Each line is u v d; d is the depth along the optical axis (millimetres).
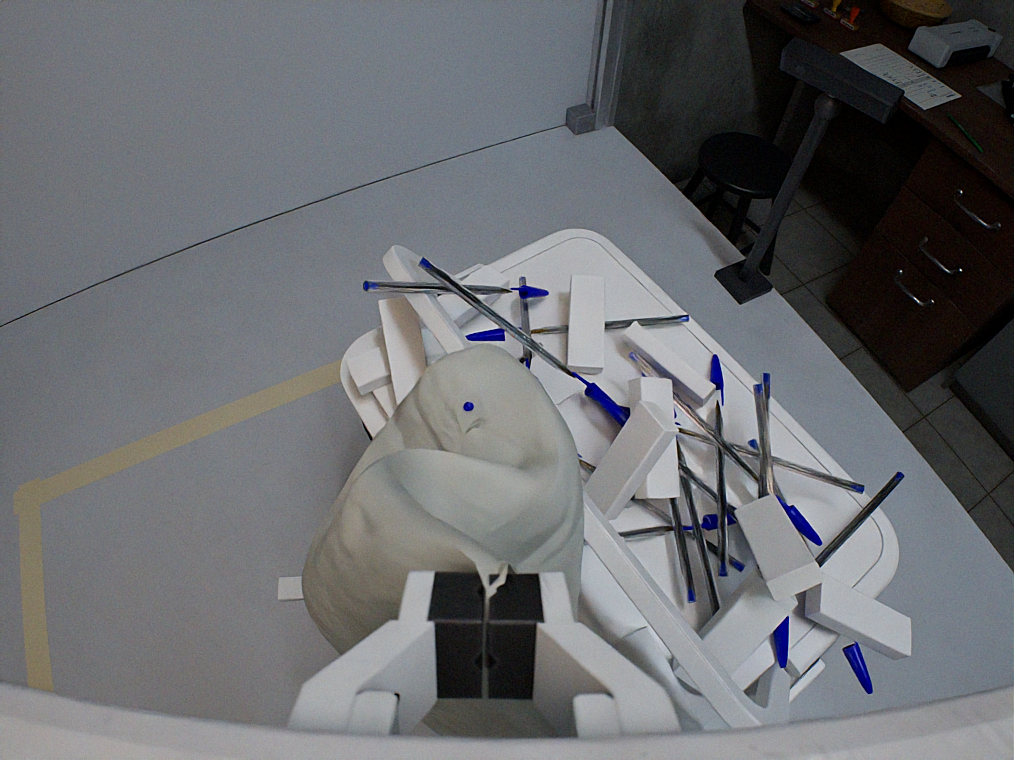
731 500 310
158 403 660
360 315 734
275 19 620
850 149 2140
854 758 53
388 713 69
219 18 587
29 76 522
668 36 1588
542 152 923
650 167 904
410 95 791
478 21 744
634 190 871
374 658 79
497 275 386
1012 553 1358
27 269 692
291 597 528
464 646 92
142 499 592
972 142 1179
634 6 1454
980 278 1276
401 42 720
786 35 1787
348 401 664
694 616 276
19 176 596
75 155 618
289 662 505
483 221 831
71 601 525
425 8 696
